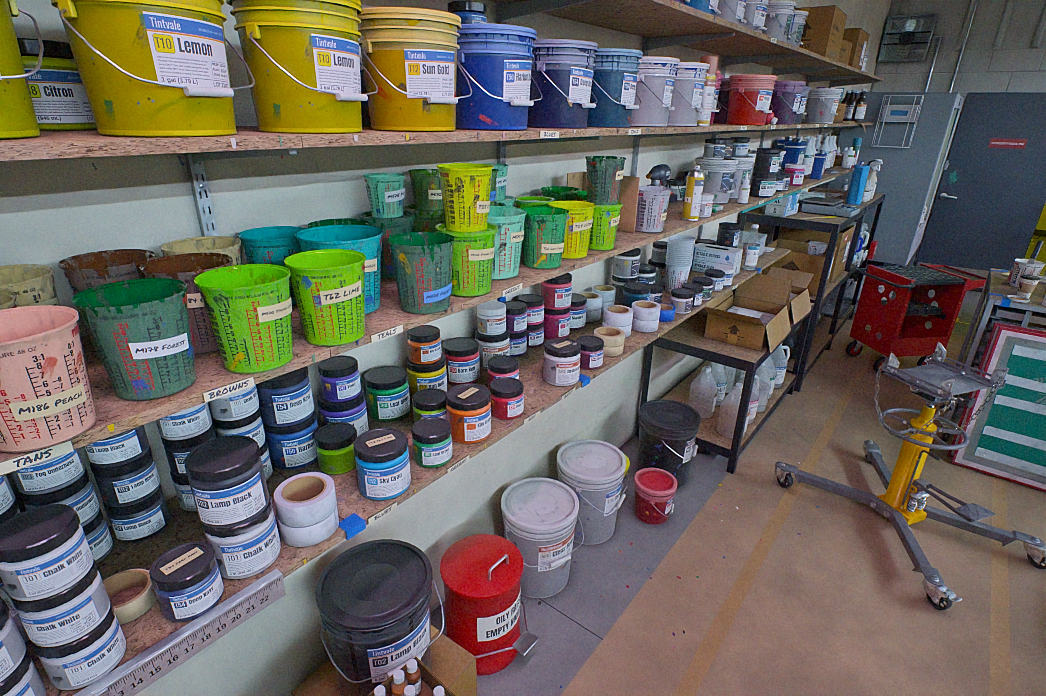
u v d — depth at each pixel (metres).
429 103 1.014
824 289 3.577
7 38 0.607
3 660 0.719
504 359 1.690
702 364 3.927
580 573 2.311
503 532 2.393
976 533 2.491
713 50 2.635
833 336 4.568
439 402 1.433
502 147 1.739
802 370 3.808
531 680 1.873
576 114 1.396
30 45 0.756
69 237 0.960
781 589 2.252
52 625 0.754
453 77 1.041
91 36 0.648
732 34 2.048
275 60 0.818
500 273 1.370
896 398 3.804
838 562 2.394
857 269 4.197
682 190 2.675
